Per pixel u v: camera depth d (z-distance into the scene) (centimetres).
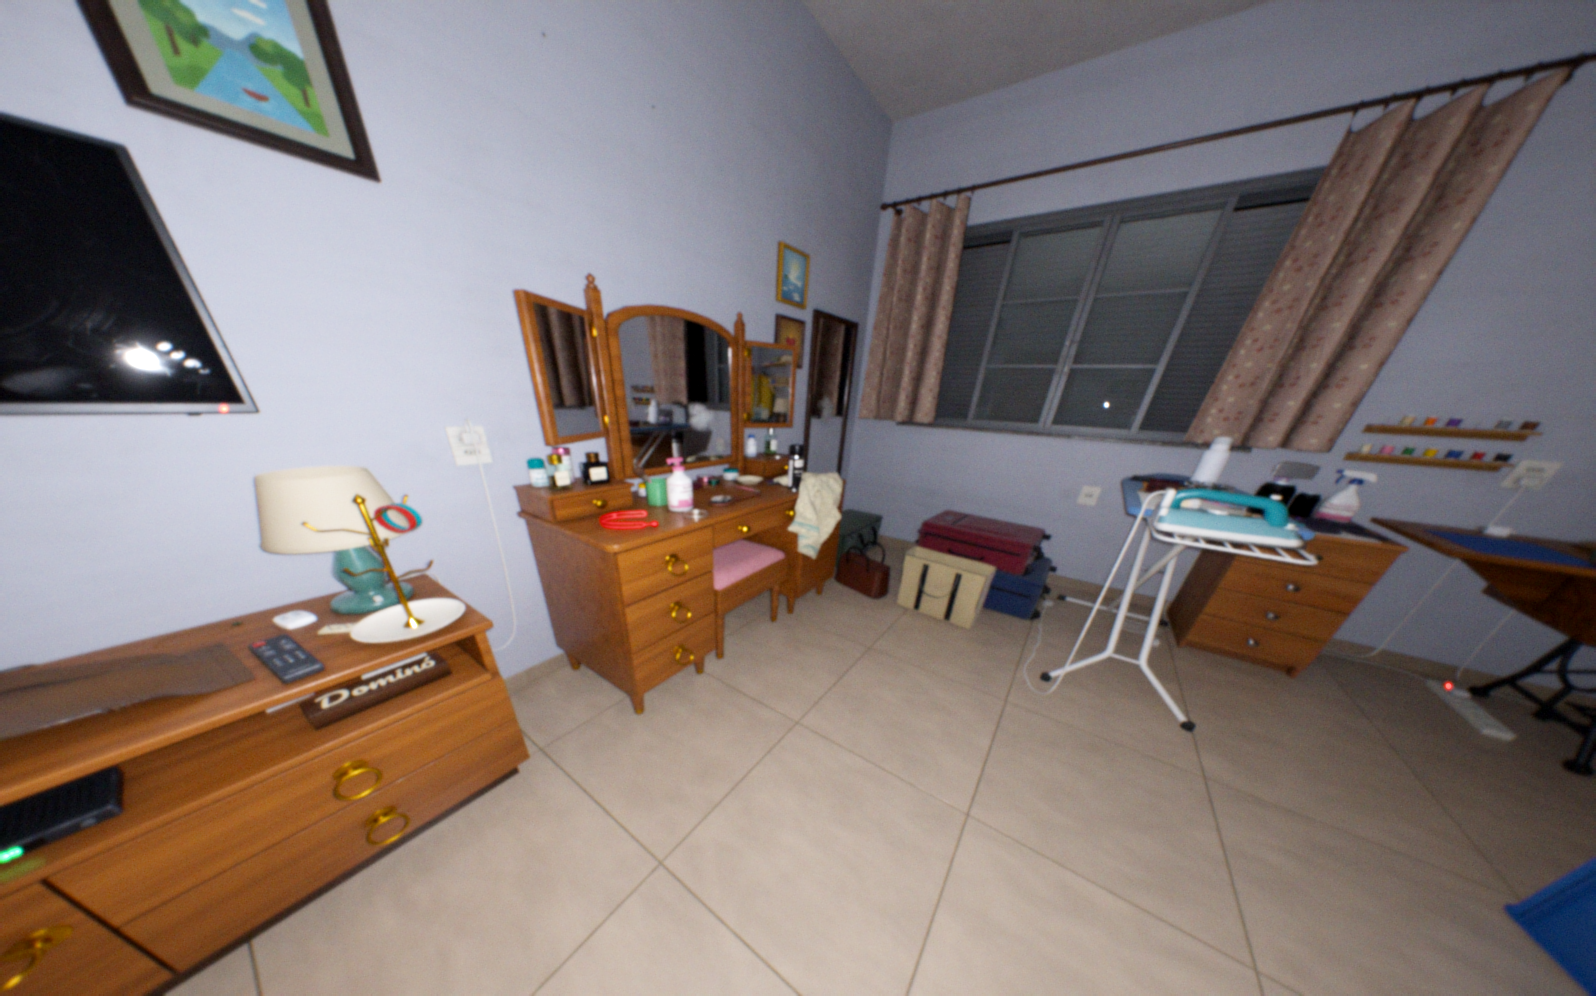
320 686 64.2
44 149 50.0
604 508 116.0
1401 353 140.1
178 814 57.1
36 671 61.4
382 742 73.9
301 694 62.8
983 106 177.6
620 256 117.2
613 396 118.6
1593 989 71.7
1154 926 78.8
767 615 182.5
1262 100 138.6
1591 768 115.5
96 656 67.3
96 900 53.5
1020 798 103.1
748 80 131.8
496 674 88.2
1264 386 148.0
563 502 106.0
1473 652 149.7
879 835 93.0
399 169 79.8
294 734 69.6
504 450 109.0
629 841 89.6
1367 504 155.4
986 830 95.1
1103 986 70.3
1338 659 167.7
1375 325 134.4
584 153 102.8
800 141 156.3
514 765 97.0
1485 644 151.0
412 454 94.4
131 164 54.4
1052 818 98.5
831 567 193.0
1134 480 157.5
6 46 51.4
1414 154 122.3
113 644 70.7
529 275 101.6
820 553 179.1
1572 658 141.5
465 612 84.4
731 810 97.2
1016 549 180.1
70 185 51.8
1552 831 100.5
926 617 186.5
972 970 71.6
